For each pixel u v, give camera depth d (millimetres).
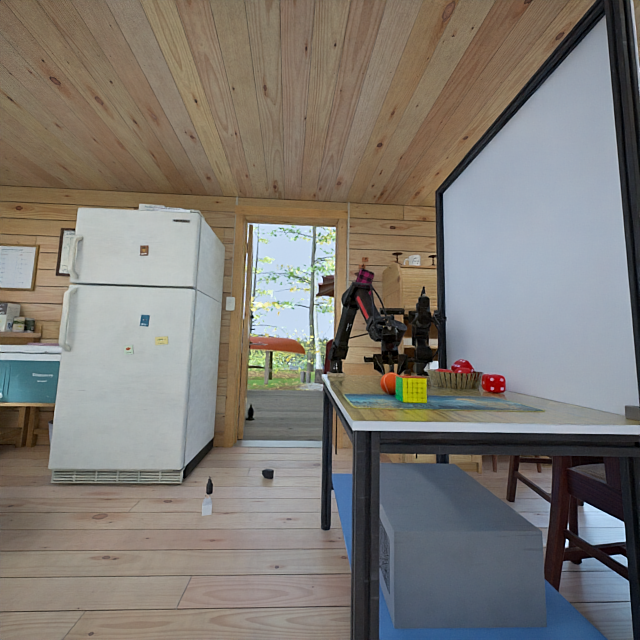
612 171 687
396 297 2193
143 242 1802
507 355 1022
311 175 2256
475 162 1253
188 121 1742
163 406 1710
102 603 927
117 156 2086
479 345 1186
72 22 1217
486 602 638
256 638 829
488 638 610
